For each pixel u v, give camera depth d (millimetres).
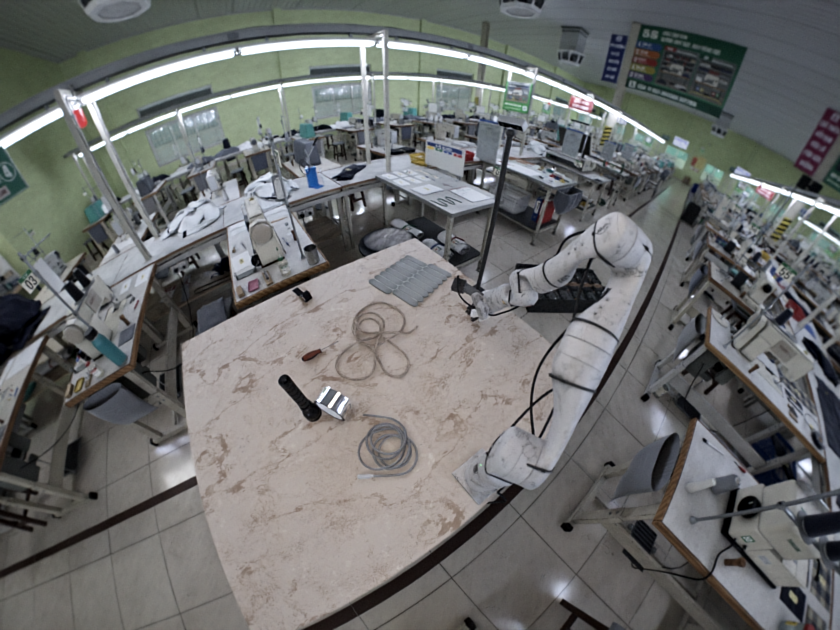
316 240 2433
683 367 1184
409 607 772
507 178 2706
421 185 2029
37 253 1127
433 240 2312
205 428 636
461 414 733
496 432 692
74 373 697
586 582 774
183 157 4163
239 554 411
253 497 524
